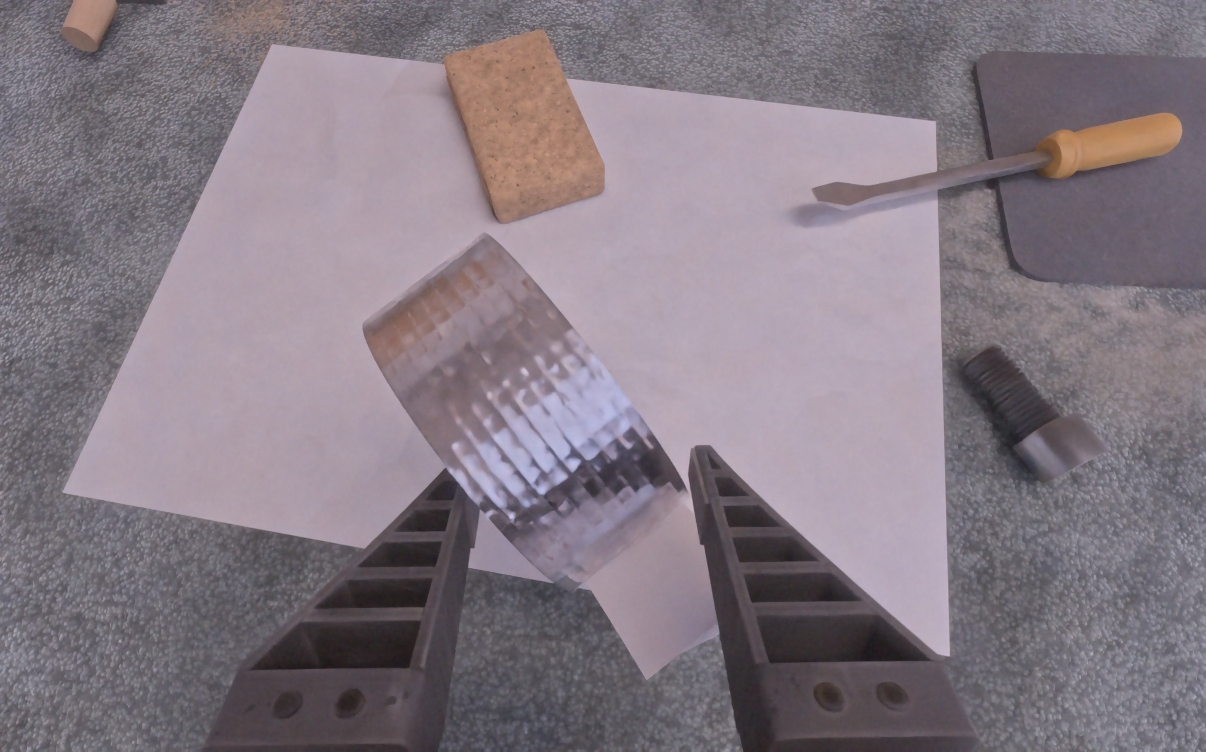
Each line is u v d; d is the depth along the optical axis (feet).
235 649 0.934
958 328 1.091
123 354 1.111
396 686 0.340
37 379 1.098
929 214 1.171
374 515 0.997
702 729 0.883
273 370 1.090
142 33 1.389
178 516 1.007
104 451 1.045
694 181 1.210
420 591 0.415
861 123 1.250
